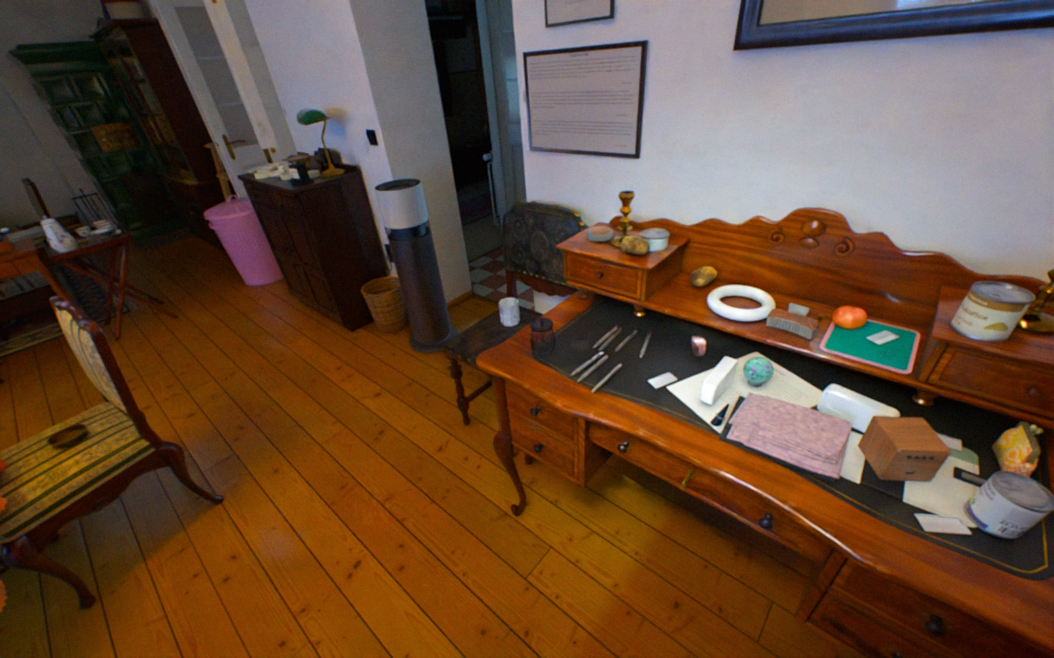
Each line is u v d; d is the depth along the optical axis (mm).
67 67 4279
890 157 1019
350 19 2031
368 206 2747
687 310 1218
